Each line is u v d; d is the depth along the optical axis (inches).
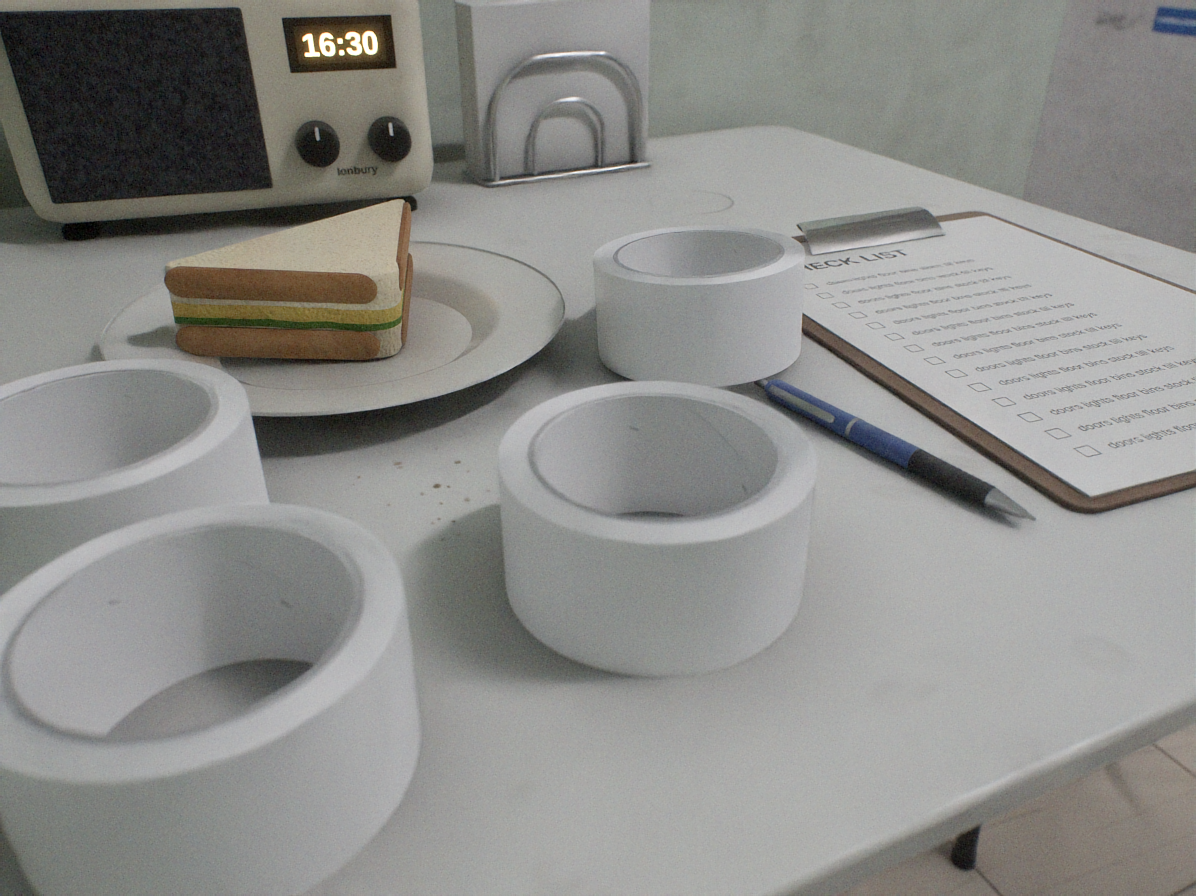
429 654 11.66
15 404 13.41
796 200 28.40
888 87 40.13
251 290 17.31
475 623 12.14
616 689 11.14
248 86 24.18
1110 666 11.47
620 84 30.38
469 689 11.15
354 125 25.43
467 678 11.30
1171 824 44.54
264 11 23.59
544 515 10.80
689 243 19.62
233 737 8.02
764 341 17.20
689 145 34.45
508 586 12.35
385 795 9.46
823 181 30.18
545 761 10.23
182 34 23.24
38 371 18.50
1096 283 21.85
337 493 14.76
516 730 10.61
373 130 25.17
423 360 18.44
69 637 9.90
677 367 17.20
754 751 10.34
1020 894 41.44
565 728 10.63
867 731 10.59
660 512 14.28
